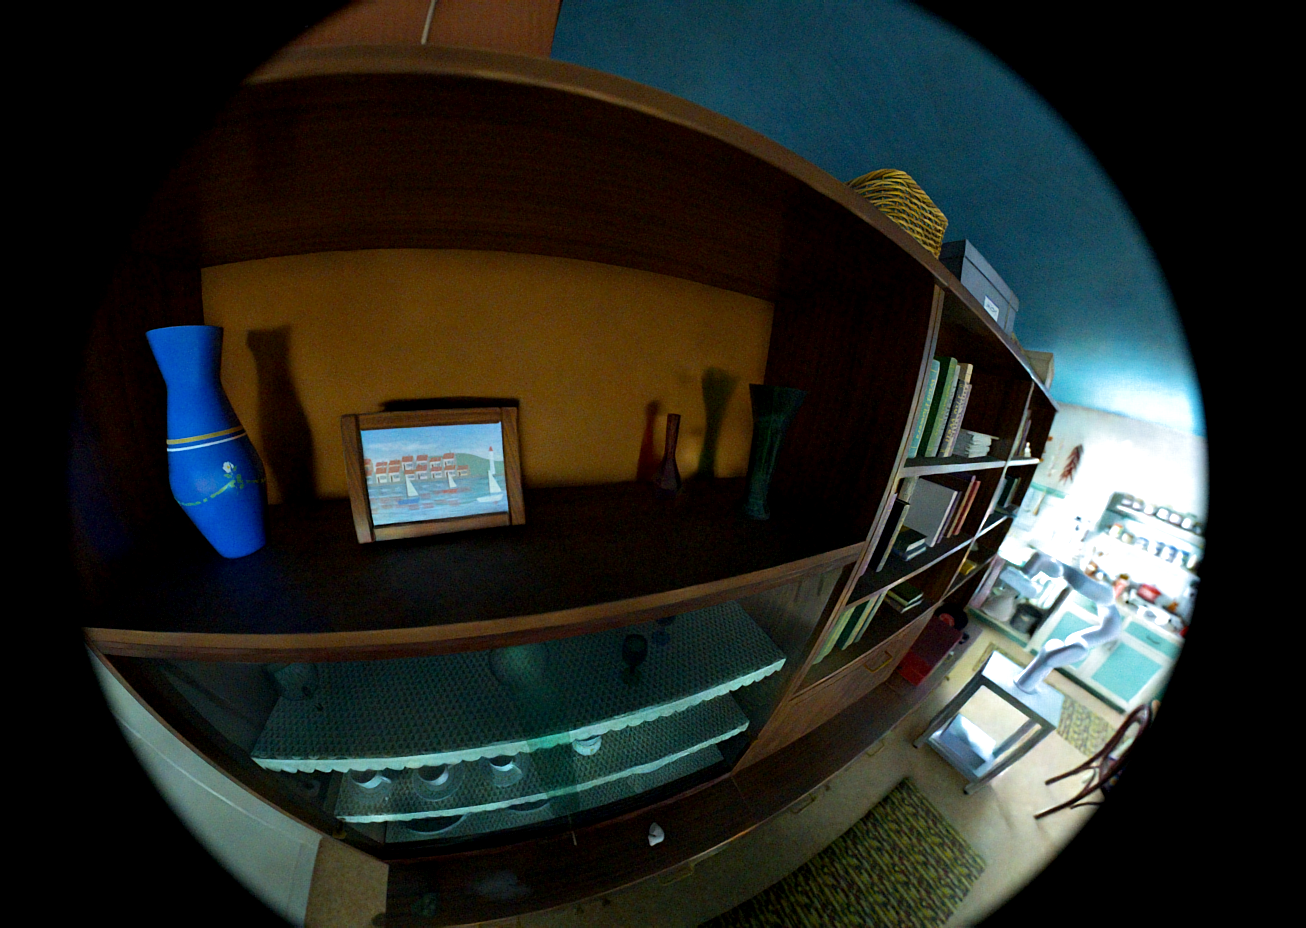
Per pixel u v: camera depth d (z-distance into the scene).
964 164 0.261
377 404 0.384
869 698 0.976
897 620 0.804
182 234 0.133
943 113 0.196
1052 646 0.796
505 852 0.510
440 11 0.079
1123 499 1.267
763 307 0.537
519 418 0.468
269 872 0.375
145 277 0.138
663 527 0.423
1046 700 0.787
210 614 0.162
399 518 0.329
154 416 0.184
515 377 0.443
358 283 0.316
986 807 0.819
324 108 0.085
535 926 0.608
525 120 0.133
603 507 0.470
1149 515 1.053
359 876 0.603
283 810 0.238
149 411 0.177
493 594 0.268
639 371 0.506
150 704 0.128
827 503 0.478
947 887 0.555
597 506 0.472
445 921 0.329
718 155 0.163
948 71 0.138
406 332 0.365
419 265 0.337
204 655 0.147
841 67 0.190
